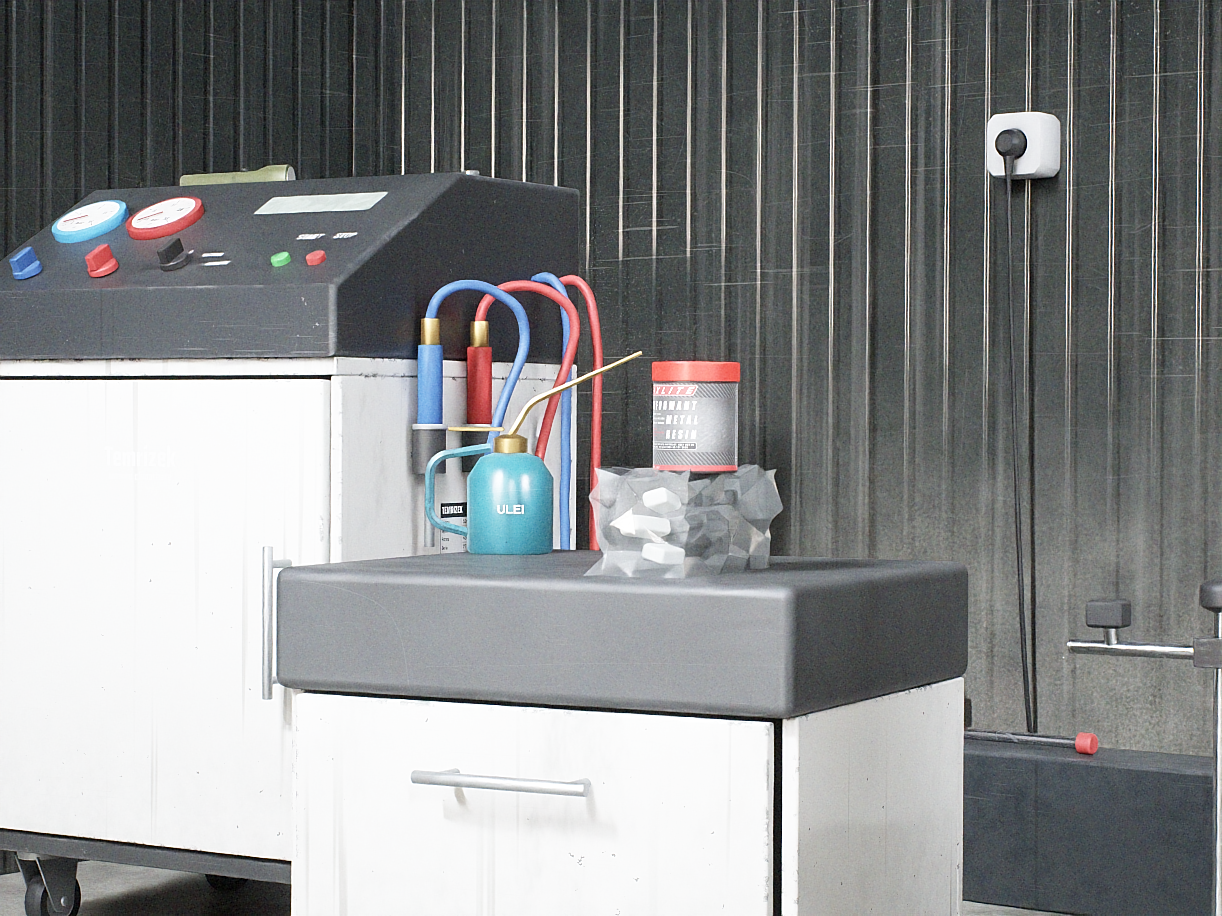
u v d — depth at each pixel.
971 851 3.551
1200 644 2.739
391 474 3.059
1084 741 3.502
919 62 3.751
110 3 3.859
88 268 3.171
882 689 2.383
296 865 2.433
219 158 4.034
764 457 3.913
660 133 4.021
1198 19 3.497
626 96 4.059
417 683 2.366
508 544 2.650
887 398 3.787
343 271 2.979
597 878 2.292
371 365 3.024
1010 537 3.670
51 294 3.170
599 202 4.092
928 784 2.499
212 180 3.502
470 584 2.341
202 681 3.069
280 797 3.013
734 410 2.326
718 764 2.239
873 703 2.375
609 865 2.287
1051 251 3.629
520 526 2.652
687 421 2.307
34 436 3.199
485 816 2.342
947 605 2.523
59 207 3.789
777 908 2.279
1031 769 3.496
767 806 2.220
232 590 3.045
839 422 3.835
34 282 3.208
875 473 3.799
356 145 4.271
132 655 3.123
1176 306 3.519
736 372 2.326
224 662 3.052
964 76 3.708
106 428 3.141
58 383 3.179
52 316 3.169
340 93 4.240
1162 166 3.530
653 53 4.028
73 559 3.169
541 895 2.317
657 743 2.265
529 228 3.287
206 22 4.009
